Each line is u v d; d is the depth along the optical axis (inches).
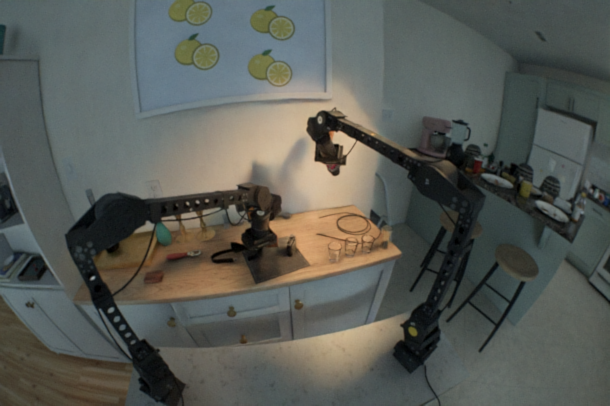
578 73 35.03
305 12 25.39
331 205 43.25
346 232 35.08
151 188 31.94
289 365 21.20
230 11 22.88
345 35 28.79
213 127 30.97
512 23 37.16
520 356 30.63
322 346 23.37
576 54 24.41
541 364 24.96
